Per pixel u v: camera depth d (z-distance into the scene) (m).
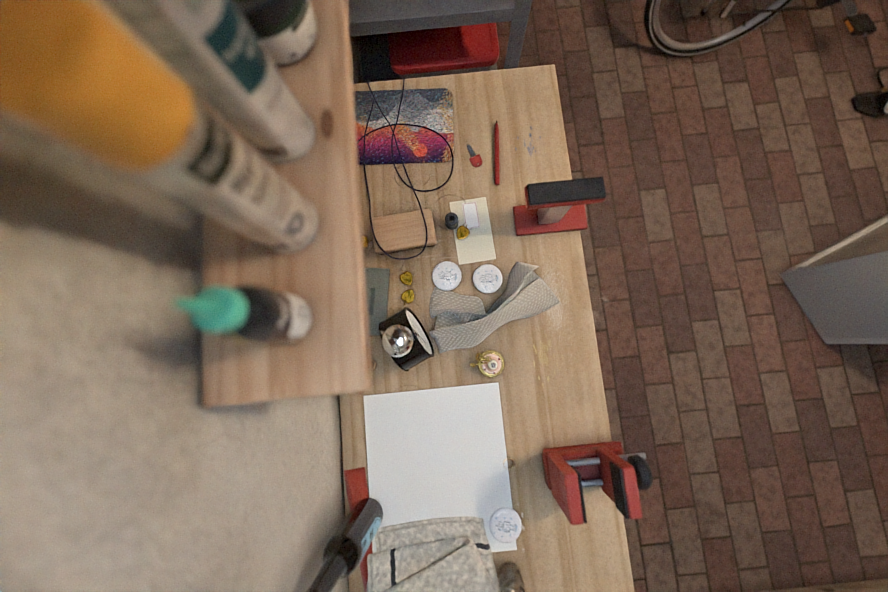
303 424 0.512
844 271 1.317
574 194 0.562
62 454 0.207
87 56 0.128
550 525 0.620
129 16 0.185
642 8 1.756
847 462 1.452
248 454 0.377
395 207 0.704
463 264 0.686
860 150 1.639
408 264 0.688
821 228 1.589
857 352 1.512
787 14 1.741
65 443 0.208
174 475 0.281
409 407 0.648
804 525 1.421
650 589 1.395
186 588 0.285
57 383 0.207
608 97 1.691
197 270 0.335
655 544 1.420
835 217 1.598
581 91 1.697
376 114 0.729
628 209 1.613
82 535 0.214
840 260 1.318
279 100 0.276
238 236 0.327
